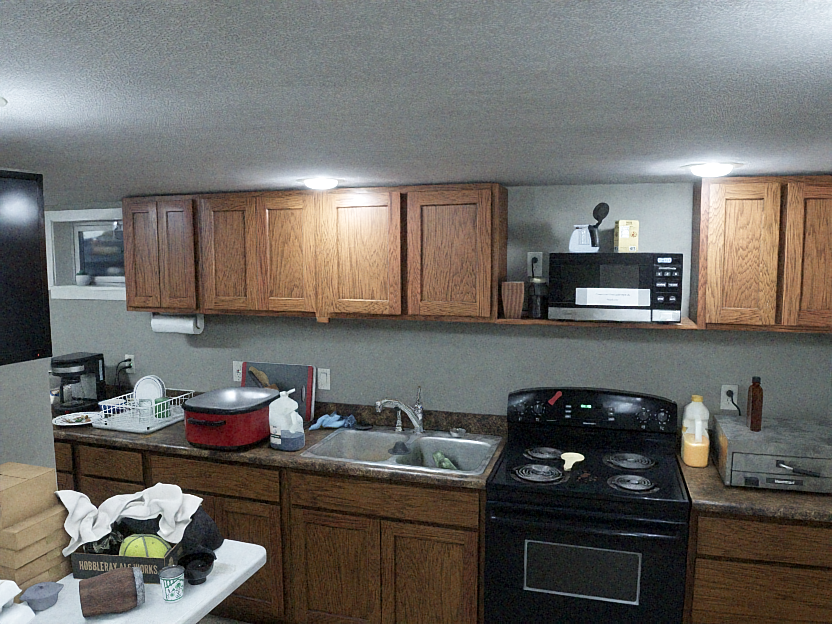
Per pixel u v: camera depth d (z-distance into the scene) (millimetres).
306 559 2786
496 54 944
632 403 2777
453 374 3145
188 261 3166
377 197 2818
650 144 1752
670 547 2243
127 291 3301
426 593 2627
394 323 3213
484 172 2419
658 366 2848
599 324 2589
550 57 957
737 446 2319
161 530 2112
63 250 3913
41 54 905
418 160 2089
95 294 3761
